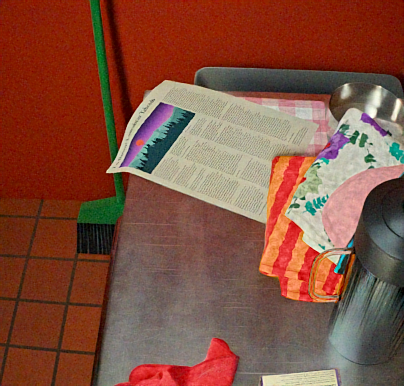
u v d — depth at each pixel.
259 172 0.928
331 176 0.847
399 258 0.544
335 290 0.786
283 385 0.644
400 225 0.553
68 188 1.961
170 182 0.921
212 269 0.826
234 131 0.982
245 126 0.989
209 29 1.457
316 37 1.453
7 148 1.828
